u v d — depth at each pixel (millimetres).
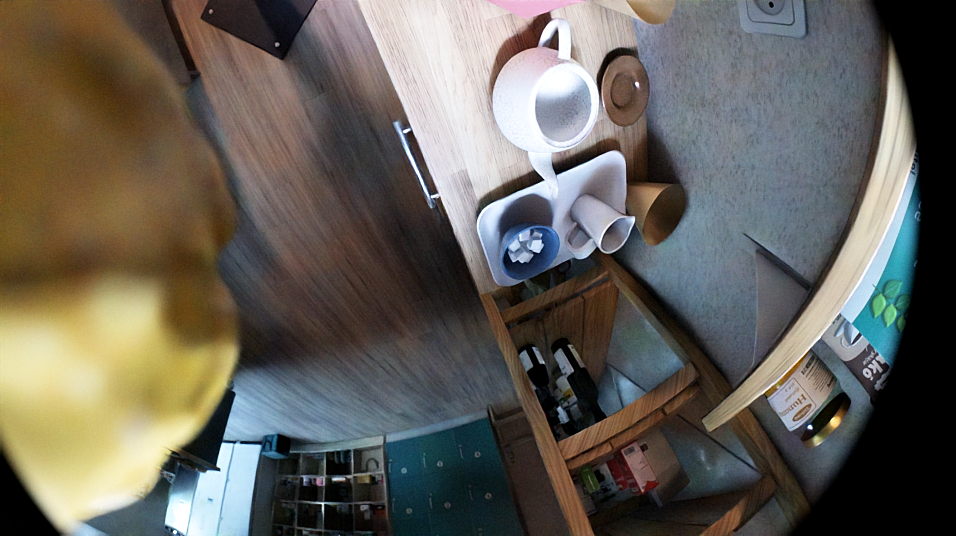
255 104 1059
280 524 1731
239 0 831
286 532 1587
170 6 753
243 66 975
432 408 2429
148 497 1409
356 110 1149
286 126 1127
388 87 1126
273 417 2298
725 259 282
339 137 1189
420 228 1449
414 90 316
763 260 198
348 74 1076
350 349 1819
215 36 884
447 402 2401
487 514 1548
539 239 380
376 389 2119
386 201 1356
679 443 410
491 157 366
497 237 419
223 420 1521
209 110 1022
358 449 2589
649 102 361
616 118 346
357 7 956
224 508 1610
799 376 72
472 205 394
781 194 163
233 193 1215
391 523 1691
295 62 1015
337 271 1499
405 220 1416
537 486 1858
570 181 395
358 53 1044
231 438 2680
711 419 138
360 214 1367
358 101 1133
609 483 470
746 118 191
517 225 383
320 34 982
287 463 2588
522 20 291
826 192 96
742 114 195
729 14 151
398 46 290
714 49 197
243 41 927
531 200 399
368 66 1074
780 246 173
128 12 492
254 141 1128
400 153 1262
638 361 638
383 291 1605
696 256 352
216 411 1513
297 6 900
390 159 1268
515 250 394
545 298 658
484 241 404
